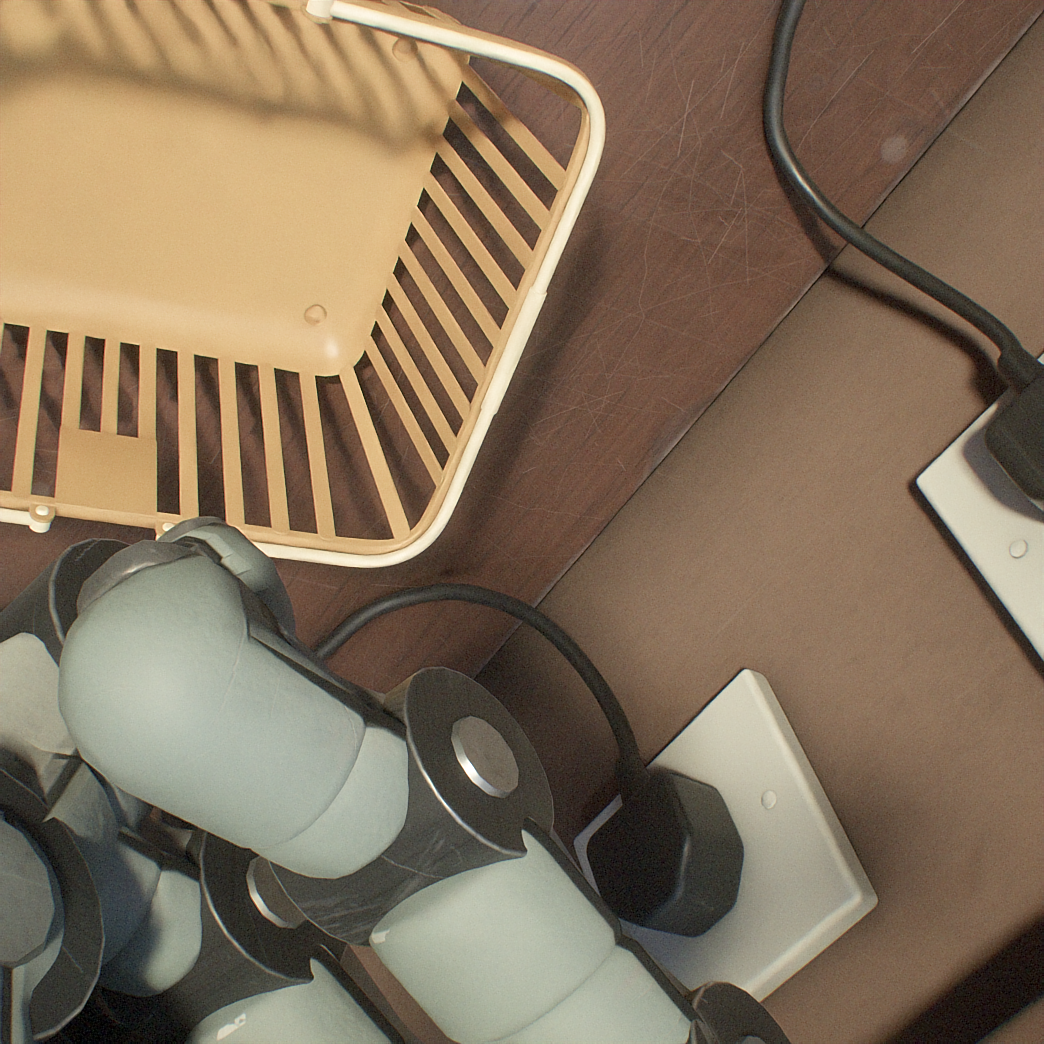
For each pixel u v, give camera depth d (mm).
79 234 352
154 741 69
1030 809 307
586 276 402
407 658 488
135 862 82
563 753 461
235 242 365
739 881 359
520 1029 79
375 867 79
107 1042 94
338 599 462
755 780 370
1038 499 296
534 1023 79
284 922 88
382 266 375
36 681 85
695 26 357
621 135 374
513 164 373
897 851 334
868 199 406
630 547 470
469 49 263
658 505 466
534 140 305
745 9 357
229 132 344
